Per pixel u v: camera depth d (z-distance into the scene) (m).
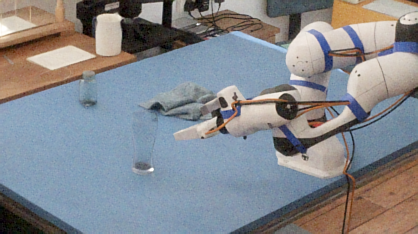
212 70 3.771
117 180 3.007
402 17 2.858
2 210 3.977
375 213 4.807
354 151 3.266
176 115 3.409
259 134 3.331
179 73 3.728
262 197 2.972
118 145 3.202
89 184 2.975
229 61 3.857
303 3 5.332
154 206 2.889
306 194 3.003
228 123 2.792
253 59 3.889
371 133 3.389
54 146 3.169
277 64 3.861
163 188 2.982
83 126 3.303
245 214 2.881
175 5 4.907
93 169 3.056
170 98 3.515
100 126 3.311
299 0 5.311
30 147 3.153
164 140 3.252
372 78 2.776
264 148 3.246
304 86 3.089
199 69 3.772
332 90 3.679
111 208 2.864
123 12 4.289
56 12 3.996
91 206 2.867
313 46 2.969
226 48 3.971
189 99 3.442
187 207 2.896
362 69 2.791
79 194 2.921
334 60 2.992
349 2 5.465
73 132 3.261
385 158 3.255
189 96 3.503
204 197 2.951
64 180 2.986
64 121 3.326
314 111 3.104
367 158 3.228
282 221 2.981
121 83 3.619
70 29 4.008
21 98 3.460
